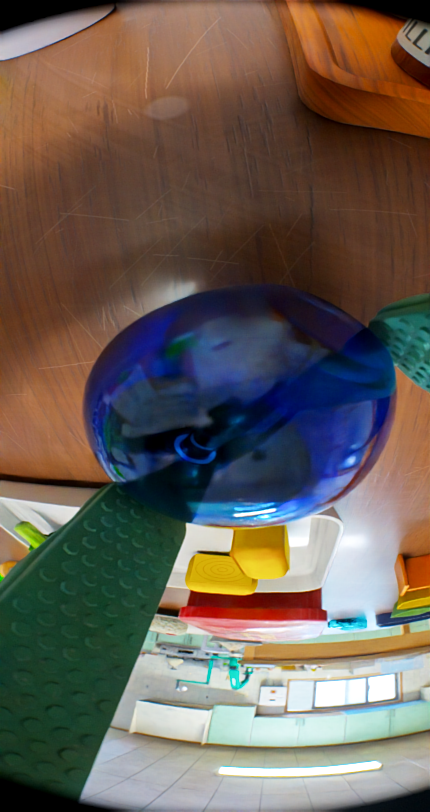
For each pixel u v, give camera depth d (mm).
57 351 103
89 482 152
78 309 92
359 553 181
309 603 196
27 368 109
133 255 80
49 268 83
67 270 84
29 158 55
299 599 201
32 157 55
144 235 76
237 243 76
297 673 2351
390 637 1273
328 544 145
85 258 81
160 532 66
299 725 1483
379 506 144
